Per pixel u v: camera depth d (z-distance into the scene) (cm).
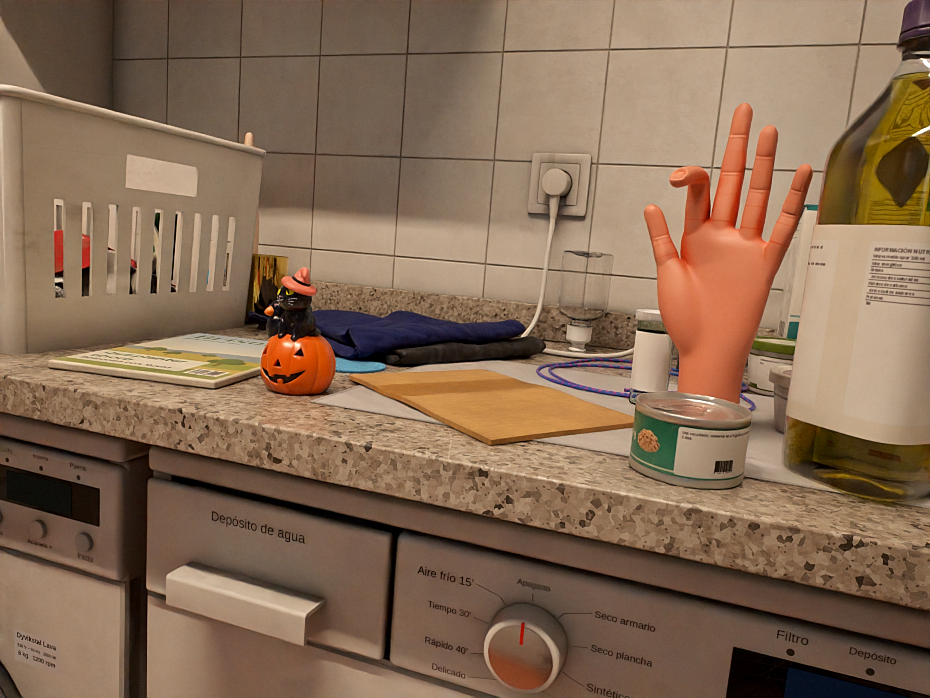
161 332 75.8
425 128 104.3
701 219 49.9
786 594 39.5
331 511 49.9
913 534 34.5
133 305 71.5
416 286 107.7
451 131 103.0
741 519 35.3
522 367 74.6
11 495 60.5
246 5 112.6
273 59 112.0
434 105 103.5
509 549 45.2
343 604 49.6
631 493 37.3
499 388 59.6
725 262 48.4
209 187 78.7
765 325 91.1
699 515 36.0
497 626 43.6
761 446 49.1
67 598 60.2
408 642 48.3
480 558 45.8
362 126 107.9
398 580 48.1
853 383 38.8
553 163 97.5
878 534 34.1
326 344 54.9
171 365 57.7
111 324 69.3
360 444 42.6
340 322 81.4
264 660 53.4
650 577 42.1
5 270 59.1
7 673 65.3
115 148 66.1
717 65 89.7
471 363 74.6
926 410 37.8
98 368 55.2
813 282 41.2
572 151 97.2
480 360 77.0
